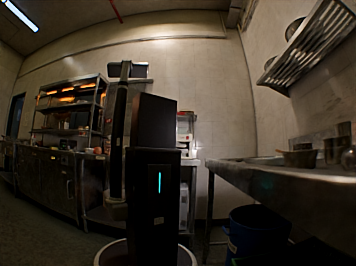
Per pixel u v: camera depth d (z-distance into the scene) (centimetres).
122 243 76.7
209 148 171.4
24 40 200.8
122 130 60.3
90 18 215.0
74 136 191.8
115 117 59.5
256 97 166.1
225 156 167.9
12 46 195.5
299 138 84.1
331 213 5.8
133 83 191.6
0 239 33.3
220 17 205.4
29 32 185.4
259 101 158.4
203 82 186.1
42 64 235.5
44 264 44.4
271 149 130.4
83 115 357.2
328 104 54.9
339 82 42.9
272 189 16.8
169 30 207.6
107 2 185.2
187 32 203.7
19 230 63.2
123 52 208.0
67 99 200.7
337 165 17.3
